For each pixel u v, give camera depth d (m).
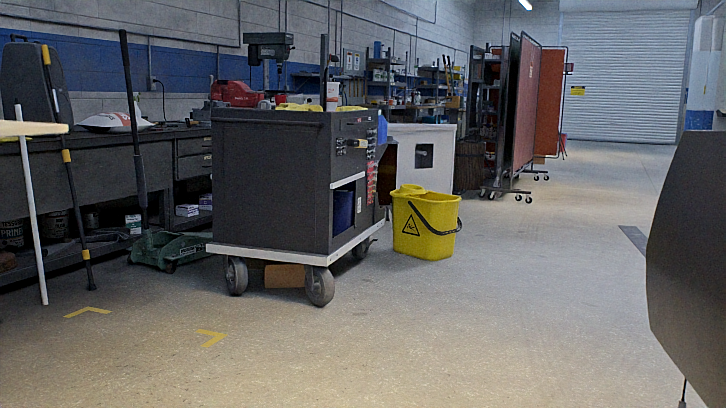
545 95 8.917
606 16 15.824
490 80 8.776
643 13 15.500
